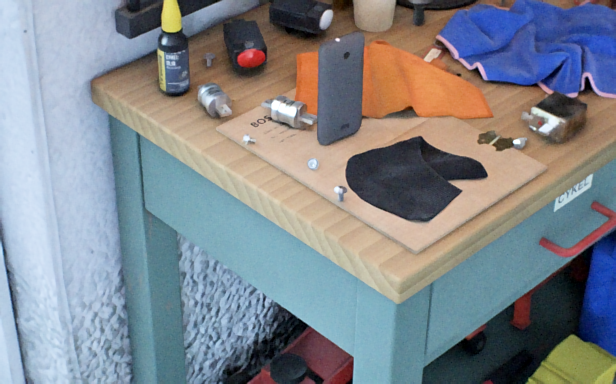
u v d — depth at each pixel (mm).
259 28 1609
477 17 1595
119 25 1463
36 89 1464
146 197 1572
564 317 2124
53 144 1520
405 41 1588
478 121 1446
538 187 1346
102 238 1656
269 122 1429
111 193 1629
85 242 1636
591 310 2025
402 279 1225
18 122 1528
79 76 1501
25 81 1469
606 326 2007
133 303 1709
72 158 1551
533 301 2156
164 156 1499
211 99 1426
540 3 1621
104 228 1651
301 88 1476
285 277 1414
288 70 1528
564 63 1499
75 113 1523
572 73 1496
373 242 1268
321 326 1401
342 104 1371
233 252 1473
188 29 1596
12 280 1758
